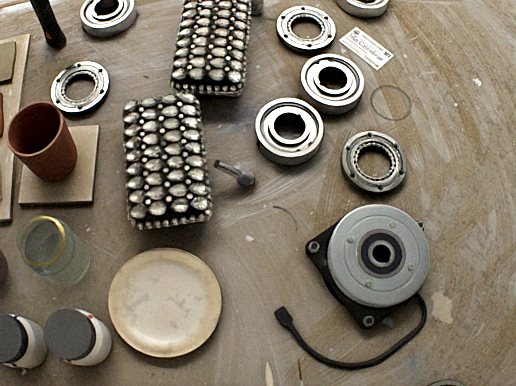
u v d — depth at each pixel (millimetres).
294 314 660
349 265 640
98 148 743
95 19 810
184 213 652
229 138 752
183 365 632
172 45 815
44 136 701
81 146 731
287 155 713
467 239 701
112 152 741
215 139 751
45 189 705
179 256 669
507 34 854
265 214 710
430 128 767
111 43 816
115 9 846
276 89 785
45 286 665
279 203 716
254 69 798
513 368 629
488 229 707
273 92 783
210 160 738
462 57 824
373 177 734
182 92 747
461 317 659
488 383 623
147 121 687
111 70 795
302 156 717
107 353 624
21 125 645
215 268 681
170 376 627
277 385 625
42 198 699
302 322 656
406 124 768
